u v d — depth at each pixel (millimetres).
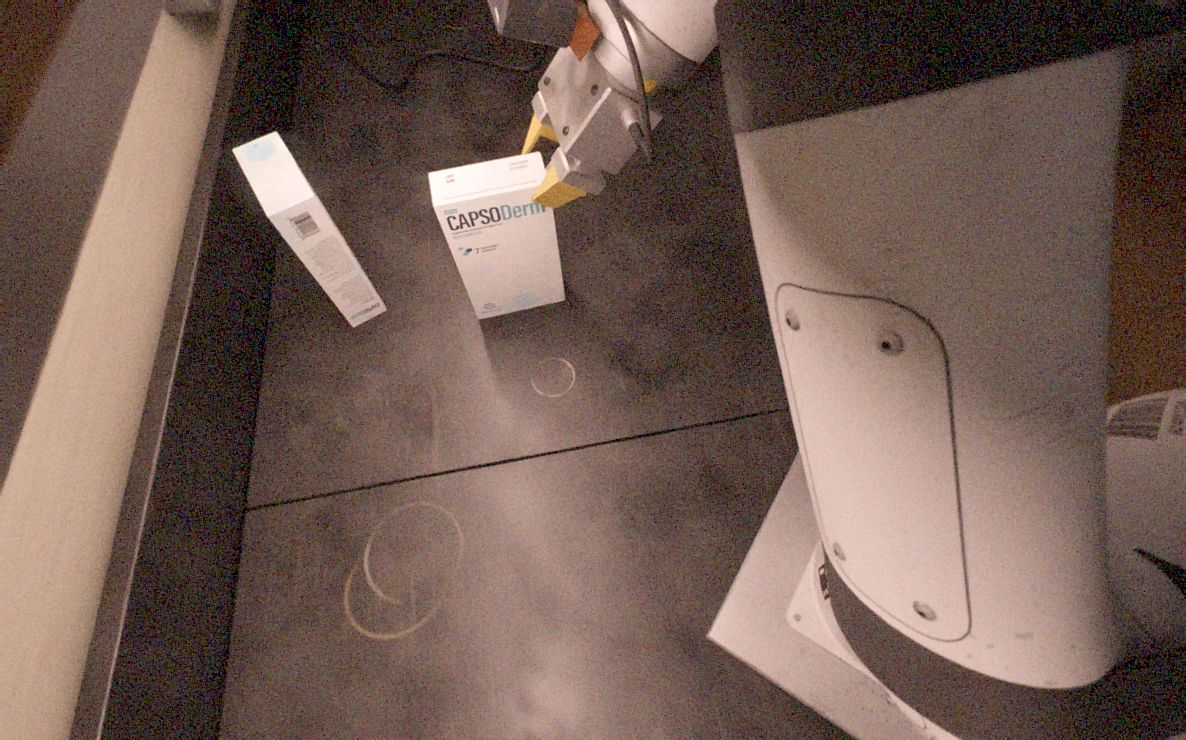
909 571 130
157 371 404
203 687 378
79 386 347
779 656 387
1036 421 98
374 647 406
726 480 460
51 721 295
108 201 397
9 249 75
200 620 386
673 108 681
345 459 474
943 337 99
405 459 473
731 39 114
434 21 776
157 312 427
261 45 638
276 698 391
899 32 84
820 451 142
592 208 606
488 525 446
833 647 385
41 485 312
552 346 524
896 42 84
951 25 79
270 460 475
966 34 79
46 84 86
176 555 374
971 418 103
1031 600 114
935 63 82
